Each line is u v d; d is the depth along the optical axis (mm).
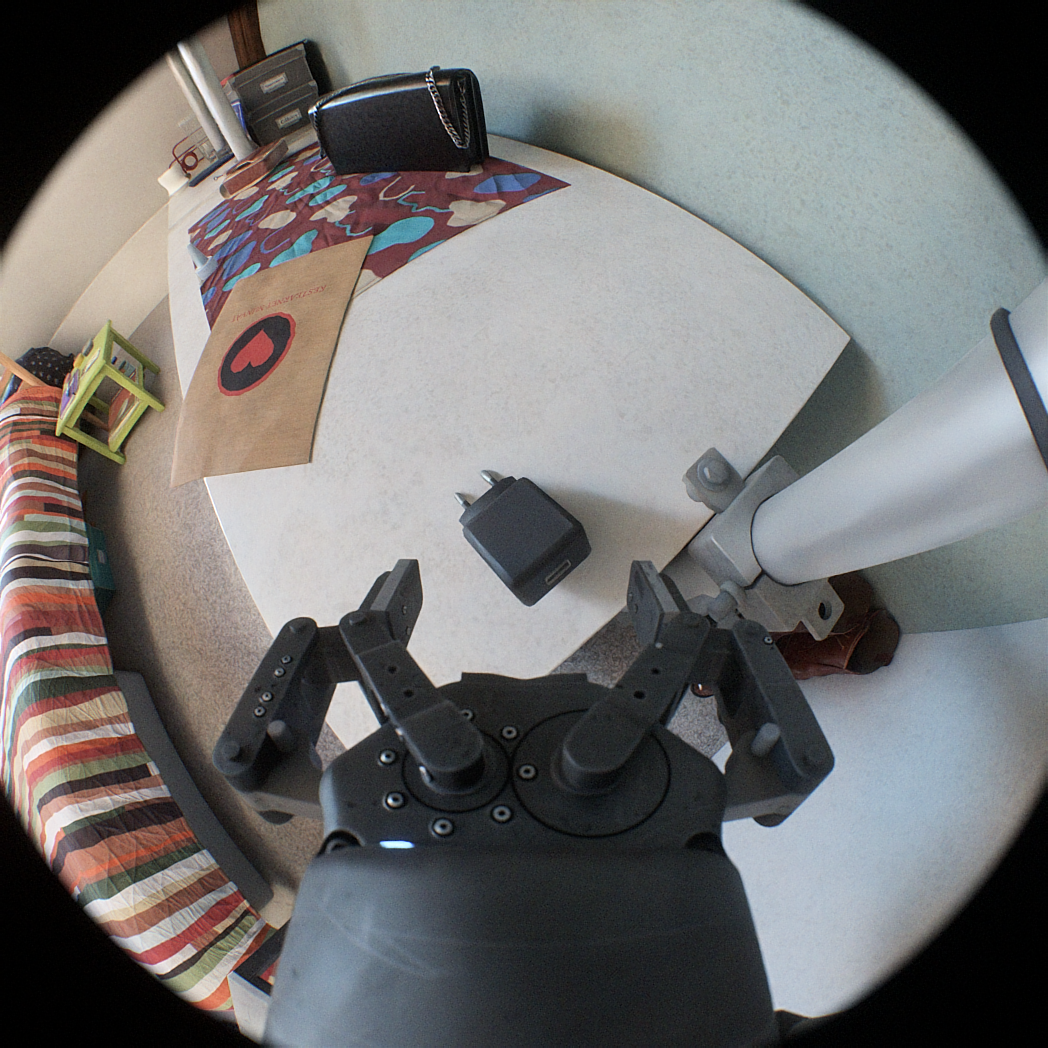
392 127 257
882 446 78
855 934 96
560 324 244
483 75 290
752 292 250
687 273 256
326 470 225
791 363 230
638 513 208
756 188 232
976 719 167
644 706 72
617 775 59
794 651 592
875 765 280
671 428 220
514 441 222
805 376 227
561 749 68
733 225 292
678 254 263
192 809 541
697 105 190
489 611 199
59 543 499
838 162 141
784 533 136
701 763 63
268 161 370
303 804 57
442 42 244
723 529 165
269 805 58
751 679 84
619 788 60
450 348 243
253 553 214
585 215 280
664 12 98
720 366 231
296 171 386
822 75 75
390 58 307
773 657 88
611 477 214
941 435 53
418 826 52
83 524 627
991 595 214
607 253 263
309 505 220
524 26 180
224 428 241
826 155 144
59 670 352
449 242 277
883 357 248
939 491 57
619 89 223
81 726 334
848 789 290
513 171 311
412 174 326
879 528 83
